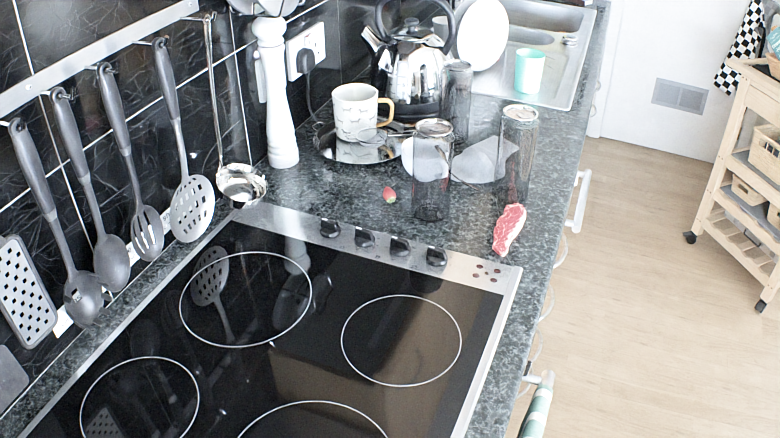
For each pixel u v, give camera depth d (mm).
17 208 613
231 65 960
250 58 1007
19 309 593
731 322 1954
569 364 1838
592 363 1837
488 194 1038
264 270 870
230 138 1014
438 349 746
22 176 610
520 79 1385
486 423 658
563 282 2156
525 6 2107
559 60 1595
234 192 979
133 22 719
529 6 2100
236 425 650
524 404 1717
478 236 941
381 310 804
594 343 1907
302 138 1207
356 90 1201
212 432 641
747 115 2619
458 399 682
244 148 1065
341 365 726
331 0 1232
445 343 754
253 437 637
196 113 905
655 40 2640
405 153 1028
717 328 1934
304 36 1149
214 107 877
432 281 850
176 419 653
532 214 989
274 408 671
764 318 1959
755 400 1661
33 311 614
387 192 1003
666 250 2300
